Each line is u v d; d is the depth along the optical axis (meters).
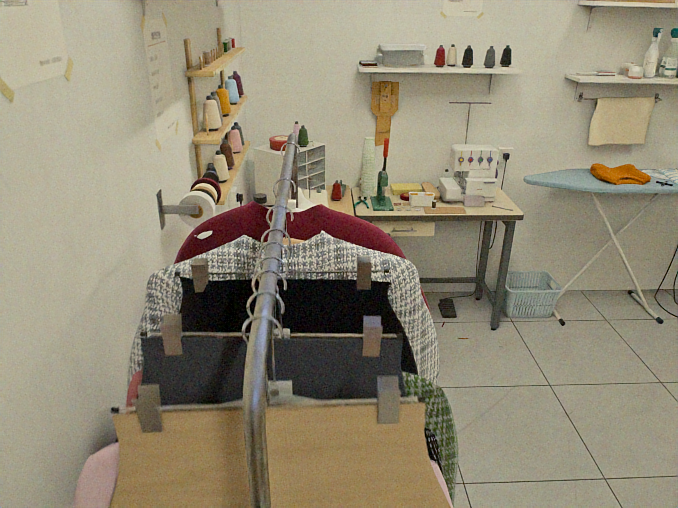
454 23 2.895
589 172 3.151
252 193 3.271
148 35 1.287
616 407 2.616
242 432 0.573
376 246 1.161
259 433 0.449
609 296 3.591
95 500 0.652
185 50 1.646
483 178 2.984
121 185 1.108
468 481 2.210
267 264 0.614
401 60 2.968
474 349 3.040
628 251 3.544
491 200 3.006
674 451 2.360
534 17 2.896
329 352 0.687
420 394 0.770
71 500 0.867
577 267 3.582
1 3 0.678
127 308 1.139
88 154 0.947
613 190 2.894
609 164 3.276
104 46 1.018
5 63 0.689
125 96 1.132
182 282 0.842
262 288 0.564
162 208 1.382
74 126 0.891
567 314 3.383
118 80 1.092
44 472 0.782
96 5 0.980
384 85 2.977
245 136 3.058
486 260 3.396
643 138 3.131
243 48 2.273
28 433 0.740
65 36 0.858
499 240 3.472
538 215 3.406
